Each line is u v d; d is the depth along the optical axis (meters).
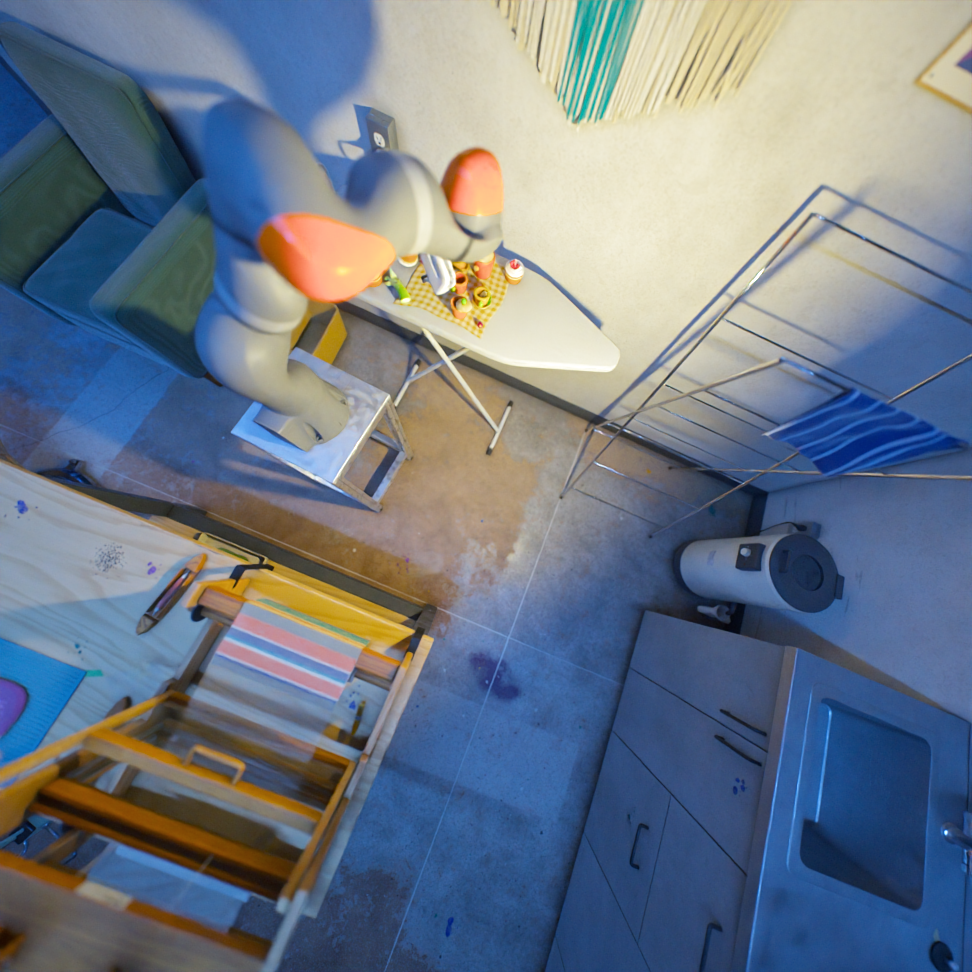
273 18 0.839
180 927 0.445
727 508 1.992
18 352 1.644
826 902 0.791
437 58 0.788
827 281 0.891
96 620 0.839
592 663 1.701
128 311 1.199
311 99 0.975
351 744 0.856
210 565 0.898
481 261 0.979
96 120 1.157
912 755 0.930
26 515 0.865
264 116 0.374
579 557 1.808
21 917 0.424
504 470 1.854
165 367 1.724
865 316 0.931
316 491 1.696
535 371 1.748
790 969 0.752
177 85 1.093
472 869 1.453
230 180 0.381
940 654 1.046
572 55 0.686
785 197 0.774
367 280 0.494
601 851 1.310
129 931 0.434
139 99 1.095
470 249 0.640
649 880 1.073
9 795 0.513
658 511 1.928
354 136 1.023
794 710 0.877
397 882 1.409
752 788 0.903
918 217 0.721
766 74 0.630
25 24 1.104
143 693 0.820
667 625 1.487
